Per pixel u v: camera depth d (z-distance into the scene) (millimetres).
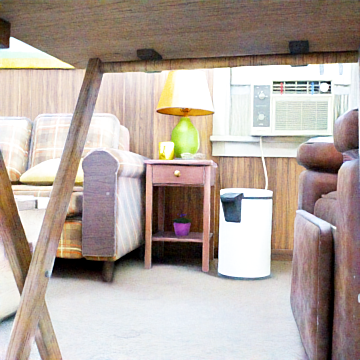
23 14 526
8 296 1553
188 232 2767
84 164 2172
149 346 1389
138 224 2603
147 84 3064
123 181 2275
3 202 517
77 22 550
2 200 516
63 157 621
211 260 2931
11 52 3164
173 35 593
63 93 3135
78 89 3122
